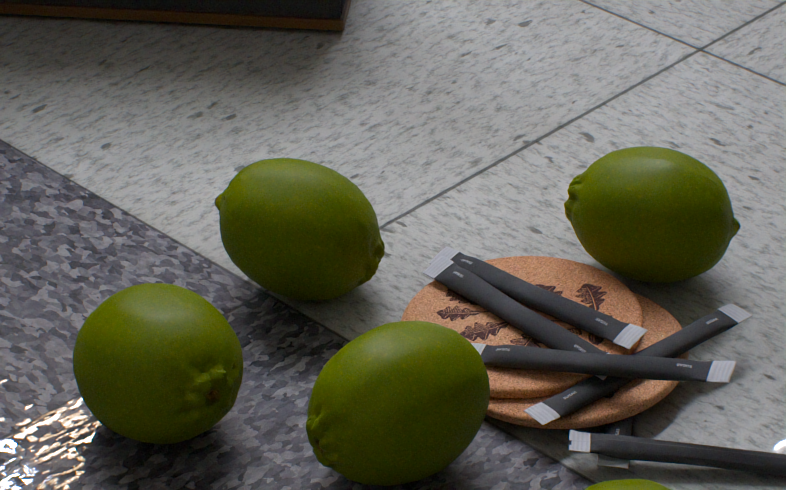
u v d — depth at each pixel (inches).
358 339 31.44
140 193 38.89
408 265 37.01
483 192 38.95
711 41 43.66
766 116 41.21
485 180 39.29
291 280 34.98
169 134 40.60
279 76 42.44
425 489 32.14
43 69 42.64
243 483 32.24
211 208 38.48
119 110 41.33
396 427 30.70
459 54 43.20
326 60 42.98
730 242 37.63
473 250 37.40
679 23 44.32
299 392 34.07
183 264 37.02
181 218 38.21
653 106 41.52
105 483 32.23
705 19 44.46
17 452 32.82
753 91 42.01
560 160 39.87
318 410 31.21
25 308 35.93
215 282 36.58
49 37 43.74
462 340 31.59
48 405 33.78
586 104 41.55
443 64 42.86
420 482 32.27
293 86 42.11
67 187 39.05
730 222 35.51
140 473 32.42
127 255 37.24
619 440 32.39
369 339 31.27
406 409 30.68
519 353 33.63
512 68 42.73
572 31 44.02
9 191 38.93
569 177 39.38
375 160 39.85
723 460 32.23
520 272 36.06
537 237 37.74
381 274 36.79
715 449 32.36
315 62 42.91
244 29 44.04
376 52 43.26
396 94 41.87
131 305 32.08
